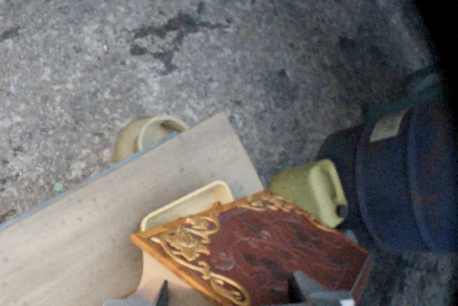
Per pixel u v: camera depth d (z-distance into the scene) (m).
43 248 0.442
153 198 0.442
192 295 0.189
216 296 0.172
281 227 0.252
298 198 1.193
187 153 0.443
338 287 0.188
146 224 0.435
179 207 0.436
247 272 0.195
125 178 0.444
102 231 0.442
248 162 0.441
